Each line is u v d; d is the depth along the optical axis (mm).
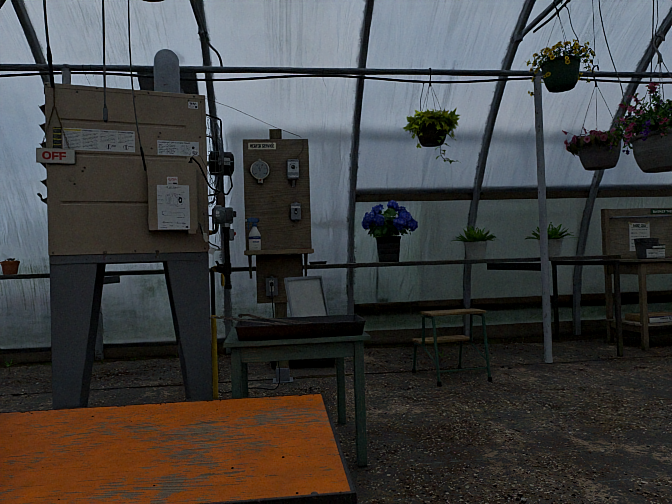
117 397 3502
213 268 3165
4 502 1129
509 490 1913
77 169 2612
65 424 1691
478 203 5070
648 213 5157
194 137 2820
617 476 2003
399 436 2540
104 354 5011
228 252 2767
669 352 4438
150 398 3446
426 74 4170
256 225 3688
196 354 2798
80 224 2610
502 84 4398
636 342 4993
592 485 1932
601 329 5634
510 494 1880
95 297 3220
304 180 3837
